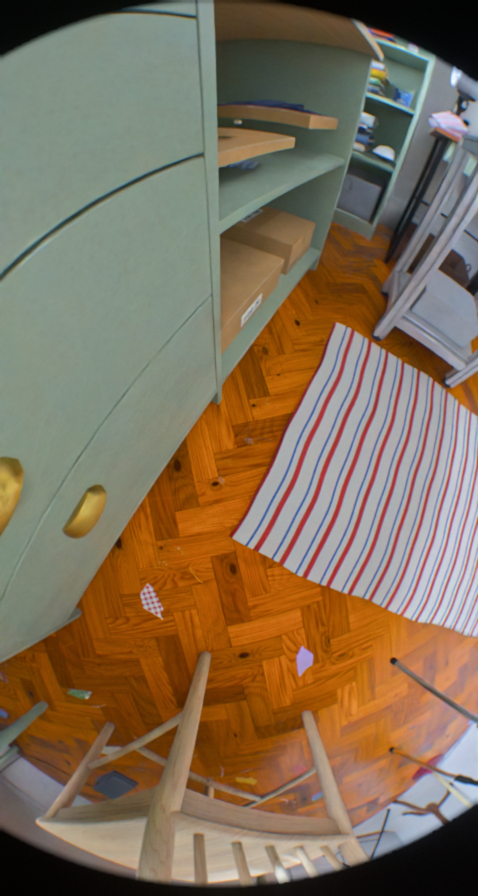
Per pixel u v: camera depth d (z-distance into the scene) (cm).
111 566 57.1
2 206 6.2
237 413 67.6
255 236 61.6
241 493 61.9
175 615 53.7
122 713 44.0
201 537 59.1
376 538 56.8
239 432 66.1
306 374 70.6
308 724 38.2
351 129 28.1
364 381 69.2
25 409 15.9
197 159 13.5
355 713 41.8
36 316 12.8
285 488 60.8
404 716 38.1
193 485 62.6
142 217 14.5
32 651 48.5
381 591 52.2
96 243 13.1
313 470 62.3
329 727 40.9
